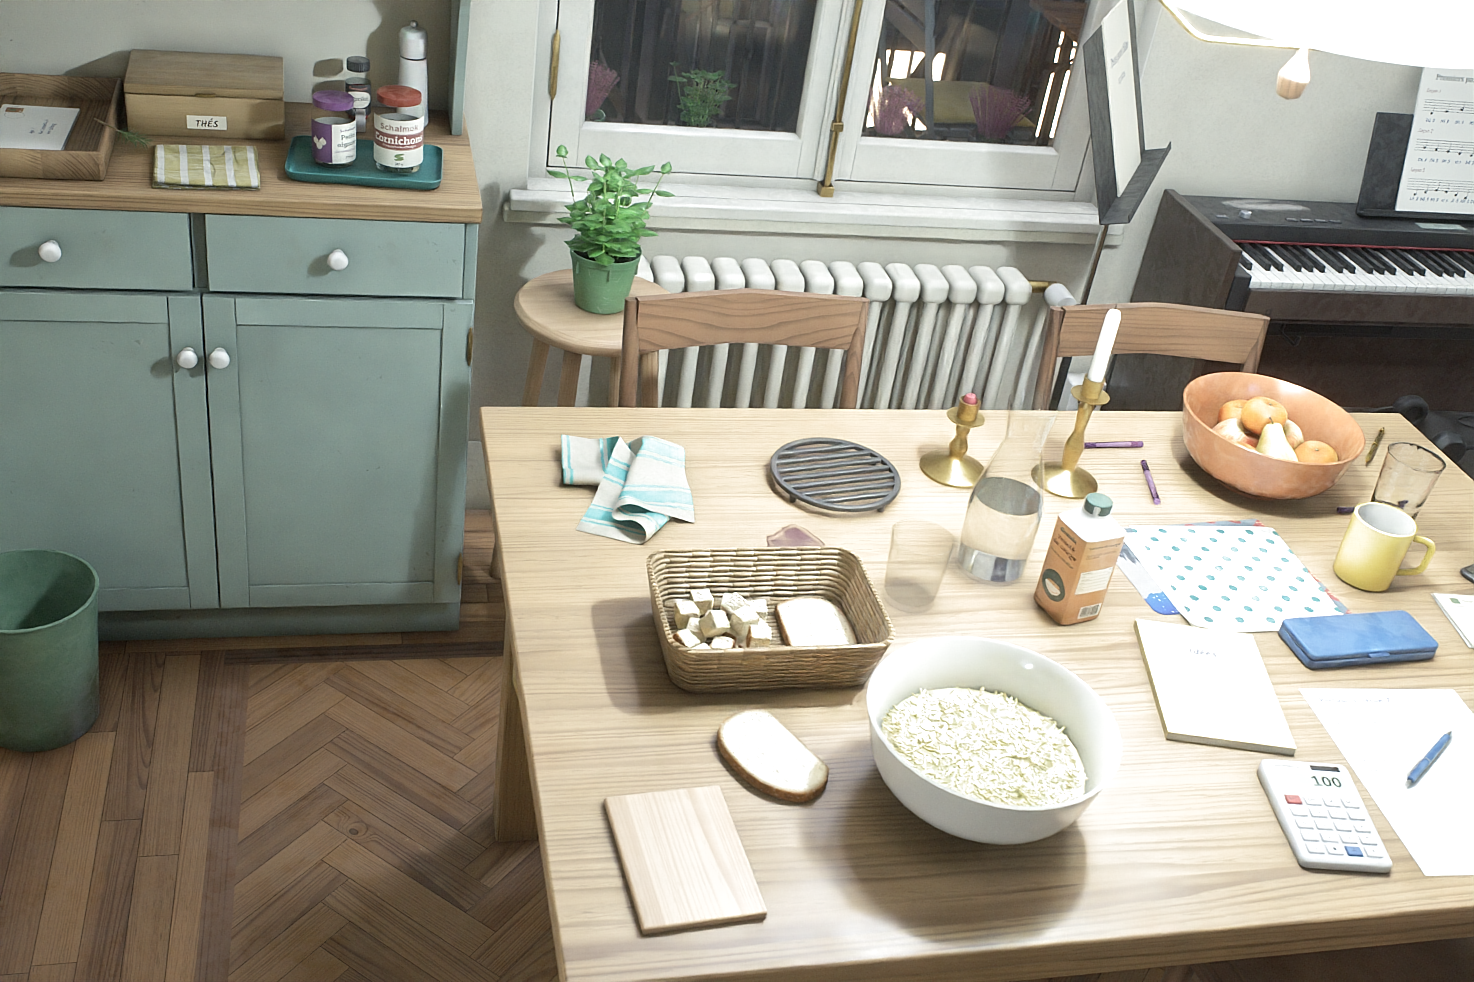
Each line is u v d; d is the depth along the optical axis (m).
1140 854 1.559
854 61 2.915
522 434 2.079
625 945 1.371
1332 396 3.503
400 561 2.728
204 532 2.601
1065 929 1.460
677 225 2.930
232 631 2.765
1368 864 1.577
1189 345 2.496
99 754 2.487
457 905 2.327
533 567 1.828
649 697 1.659
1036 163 3.139
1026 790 1.522
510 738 2.327
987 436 2.253
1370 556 2.007
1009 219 3.079
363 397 2.528
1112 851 1.557
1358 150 3.220
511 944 2.280
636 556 1.876
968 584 1.924
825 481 2.051
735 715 1.635
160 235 2.298
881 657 1.698
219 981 2.155
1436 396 3.573
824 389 3.112
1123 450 2.274
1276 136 3.157
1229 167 3.175
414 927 2.281
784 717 1.662
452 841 2.434
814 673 1.683
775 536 1.955
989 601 1.899
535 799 1.523
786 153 3.005
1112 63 2.523
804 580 1.826
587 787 1.531
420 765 2.566
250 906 2.273
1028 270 3.209
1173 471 2.241
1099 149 2.459
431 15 2.617
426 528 2.700
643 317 2.232
